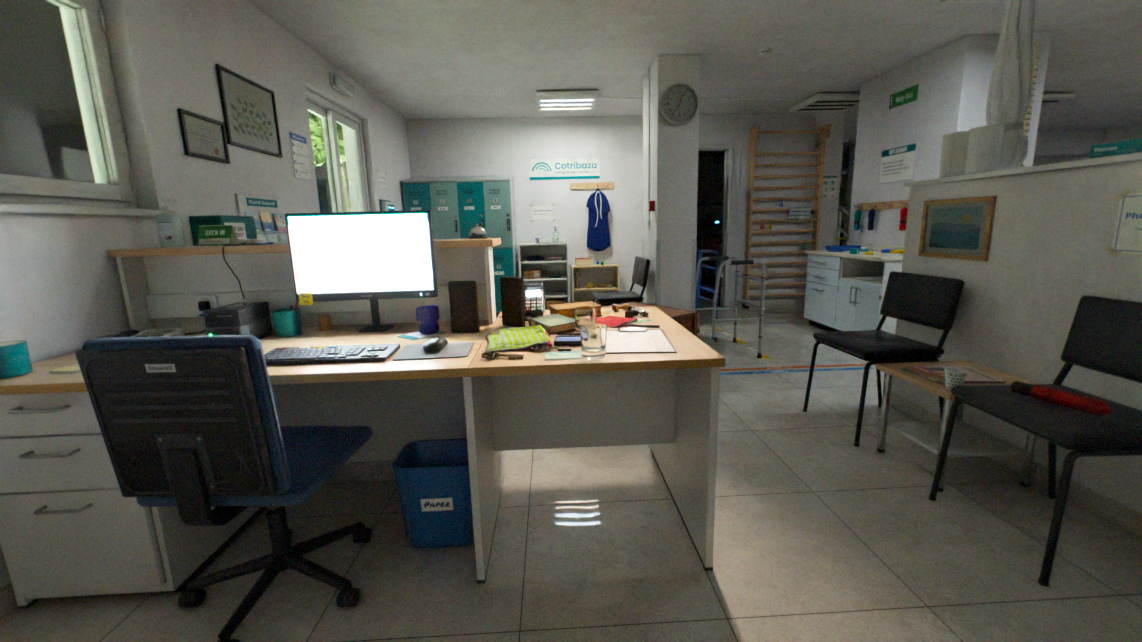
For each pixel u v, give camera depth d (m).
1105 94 5.376
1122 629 1.266
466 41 3.375
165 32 2.101
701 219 9.537
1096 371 1.746
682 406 1.728
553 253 6.023
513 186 5.868
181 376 1.078
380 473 2.111
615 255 6.081
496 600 1.421
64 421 1.324
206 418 1.103
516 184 5.866
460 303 1.750
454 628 1.325
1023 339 2.013
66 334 1.630
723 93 4.911
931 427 2.168
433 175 5.802
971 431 2.117
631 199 5.961
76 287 1.669
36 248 1.544
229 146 2.500
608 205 5.868
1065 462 1.371
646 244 4.418
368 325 1.917
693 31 3.306
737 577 1.488
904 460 2.178
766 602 1.387
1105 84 4.957
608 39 3.408
